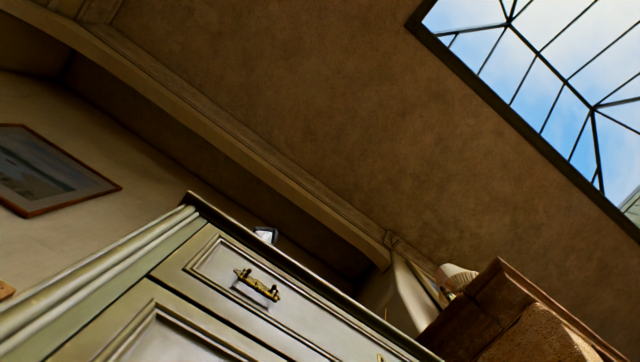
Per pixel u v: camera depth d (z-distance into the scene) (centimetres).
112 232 122.3
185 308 35.1
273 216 241.0
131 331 28.1
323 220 211.3
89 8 191.3
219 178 231.5
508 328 94.7
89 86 211.2
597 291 274.0
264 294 45.8
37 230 100.6
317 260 247.8
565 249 261.9
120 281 33.2
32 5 156.4
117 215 133.0
